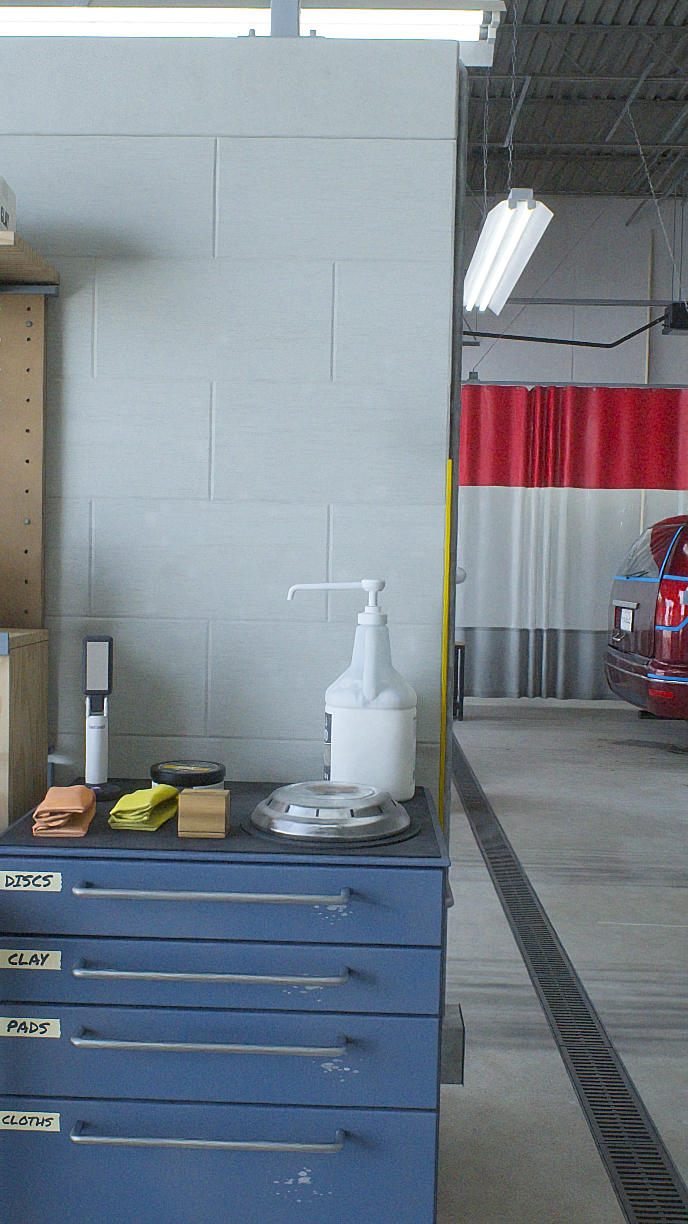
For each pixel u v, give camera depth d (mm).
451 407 1903
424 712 1848
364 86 1804
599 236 13646
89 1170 1410
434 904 1384
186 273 1826
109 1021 1401
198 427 1837
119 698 1859
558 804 5970
